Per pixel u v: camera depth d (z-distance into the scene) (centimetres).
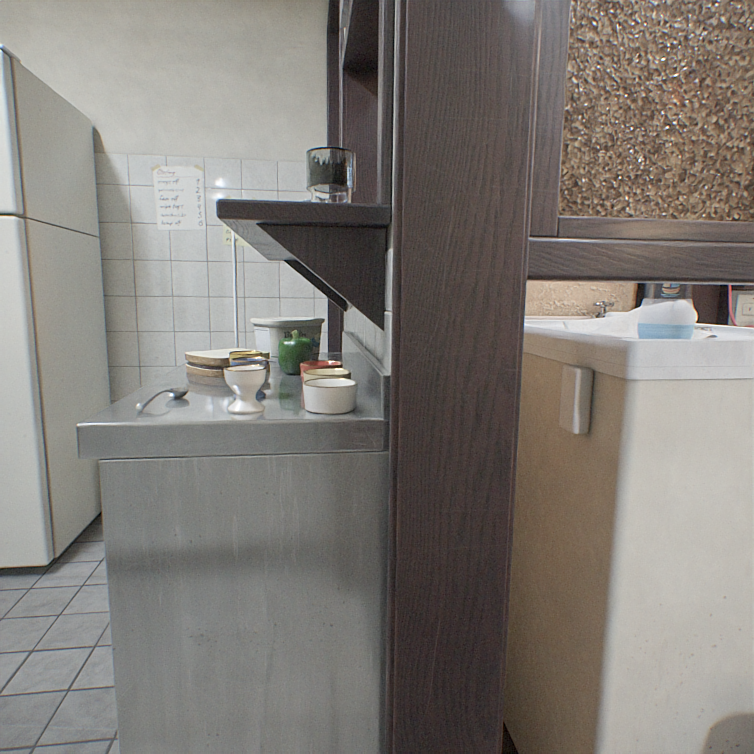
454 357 54.3
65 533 182.5
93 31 206.1
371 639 62.4
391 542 57.0
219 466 56.8
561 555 84.7
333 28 213.0
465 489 56.7
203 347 229.7
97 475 210.5
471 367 54.7
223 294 227.4
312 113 221.5
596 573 74.4
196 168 218.1
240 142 219.4
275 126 220.3
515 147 51.9
